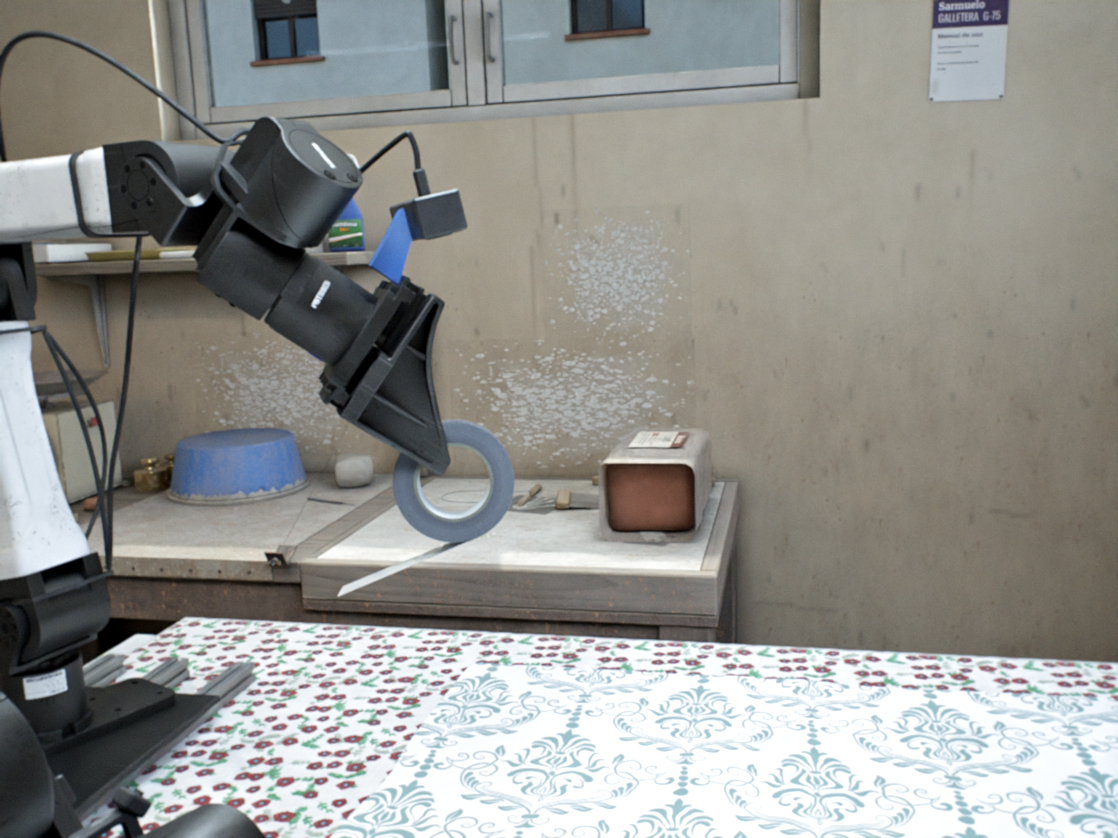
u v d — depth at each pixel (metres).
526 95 2.477
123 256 2.486
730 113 2.301
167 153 0.658
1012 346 2.256
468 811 0.773
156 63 2.585
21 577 0.791
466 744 0.877
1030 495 2.300
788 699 0.934
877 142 2.245
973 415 2.298
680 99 2.397
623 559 1.830
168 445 2.756
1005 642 2.367
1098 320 2.210
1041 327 2.237
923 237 2.258
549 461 2.531
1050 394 2.256
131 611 2.001
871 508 2.381
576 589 1.777
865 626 2.431
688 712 0.918
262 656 1.088
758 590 2.472
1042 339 2.240
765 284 2.348
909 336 2.299
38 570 0.801
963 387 2.292
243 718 0.944
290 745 0.889
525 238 2.450
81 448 2.425
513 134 2.414
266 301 0.668
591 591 1.772
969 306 2.261
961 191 2.225
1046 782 0.781
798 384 2.370
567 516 2.132
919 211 2.250
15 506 0.798
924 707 0.912
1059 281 2.213
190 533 2.107
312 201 0.633
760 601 2.476
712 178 2.333
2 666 0.806
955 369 2.290
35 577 0.794
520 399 2.518
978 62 2.174
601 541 1.945
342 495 2.384
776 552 2.447
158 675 0.998
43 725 0.829
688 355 2.413
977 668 0.990
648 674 1.003
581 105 2.448
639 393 2.454
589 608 1.778
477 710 0.940
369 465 2.442
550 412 2.507
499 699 0.961
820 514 2.409
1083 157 2.163
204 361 2.690
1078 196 2.177
